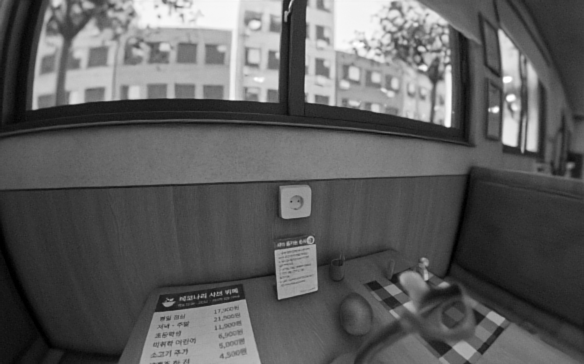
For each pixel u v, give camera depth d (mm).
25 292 273
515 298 545
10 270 250
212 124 425
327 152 536
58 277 323
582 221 333
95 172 345
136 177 383
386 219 657
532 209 508
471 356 232
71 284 340
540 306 424
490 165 906
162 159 398
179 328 307
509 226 589
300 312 387
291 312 386
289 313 383
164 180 407
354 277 511
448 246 856
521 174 572
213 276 482
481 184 713
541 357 170
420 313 183
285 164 500
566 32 1024
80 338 352
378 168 607
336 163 551
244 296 424
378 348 190
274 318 367
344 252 617
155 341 265
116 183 367
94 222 356
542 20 1083
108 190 362
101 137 340
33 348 228
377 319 361
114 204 371
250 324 344
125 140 362
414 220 715
